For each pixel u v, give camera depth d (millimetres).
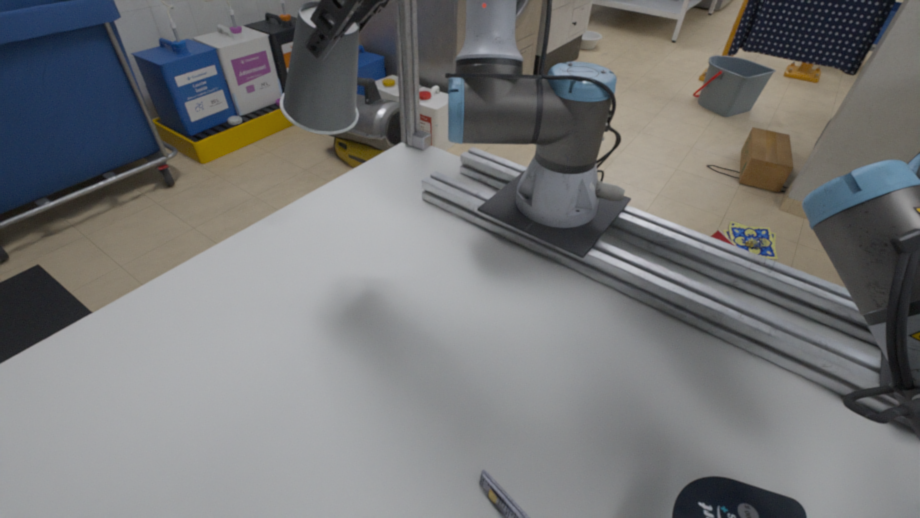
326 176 2267
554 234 668
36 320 1546
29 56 1586
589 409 511
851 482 457
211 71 2265
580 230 677
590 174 654
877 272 290
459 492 442
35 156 1724
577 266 670
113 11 1707
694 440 486
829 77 3459
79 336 569
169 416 493
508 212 706
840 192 305
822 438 491
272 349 561
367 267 674
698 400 522
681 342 584
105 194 2109
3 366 535
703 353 572
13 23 1499
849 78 3453
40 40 1590
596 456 471
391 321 599
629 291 637
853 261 302
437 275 665
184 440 474
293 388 522
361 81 2053
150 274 1729
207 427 485
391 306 618
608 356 565
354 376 535
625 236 726
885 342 294
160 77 2125
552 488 447
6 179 1685
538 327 597
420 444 476
